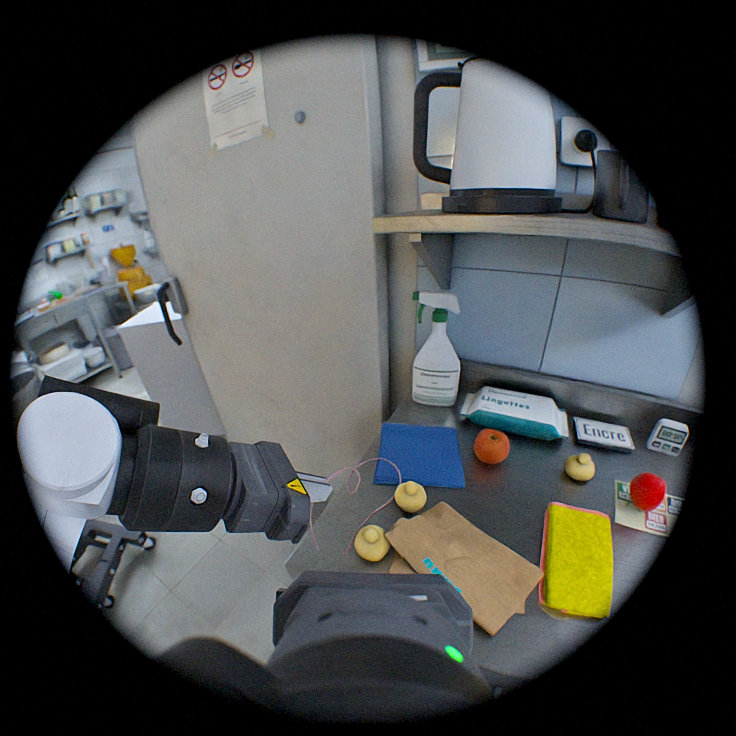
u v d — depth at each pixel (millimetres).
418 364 682
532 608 339
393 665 67
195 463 231
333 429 1026
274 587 1178
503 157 352
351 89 497
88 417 175
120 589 1143
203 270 958
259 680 61
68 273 2734
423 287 705
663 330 494
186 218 879
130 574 1212
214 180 755
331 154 582
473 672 78
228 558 1294
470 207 393
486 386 688
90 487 168
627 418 585
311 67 502
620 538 395
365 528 434
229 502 261
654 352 520
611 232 309
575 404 632
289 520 266
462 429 644
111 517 1486
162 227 958
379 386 829
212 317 1058
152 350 1673
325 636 85
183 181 810
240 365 1116
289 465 321
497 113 331
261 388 1121
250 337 1004
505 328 657
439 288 687
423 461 568
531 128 329
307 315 831
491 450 526
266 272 827
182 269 1012
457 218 389
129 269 3040
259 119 609
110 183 2838
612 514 432
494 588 357
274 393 1095
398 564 409
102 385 2830
